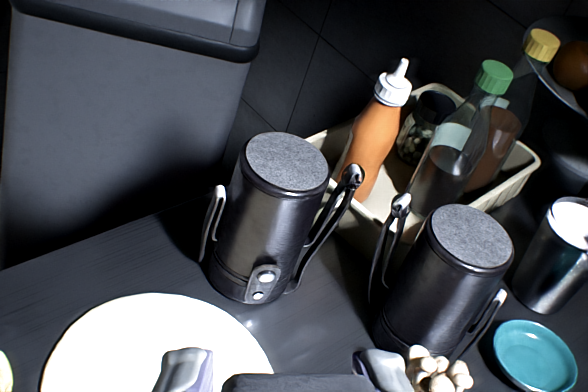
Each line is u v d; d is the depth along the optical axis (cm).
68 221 147.7
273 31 166.8
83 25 121.0
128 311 67.6
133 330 66.5
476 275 64.4
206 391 20.7
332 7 153.7
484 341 77.8
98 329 65.6
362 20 149.5
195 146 137.0
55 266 70.0
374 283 73.8
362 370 21.5
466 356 75.8
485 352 76.8
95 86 128.8
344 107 159.2
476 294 66.0
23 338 64.2
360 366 21.8
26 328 64.9
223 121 133.9
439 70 140.8
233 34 123.2
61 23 121.4
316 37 158.9
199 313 69.4
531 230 91.7
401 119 96.8
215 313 69.9
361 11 149.0
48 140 135.6
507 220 91.8
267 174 64.7
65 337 64.5
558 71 99.1
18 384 61.4
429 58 141.5
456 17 135.2
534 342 78.4
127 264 72.3
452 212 67.8
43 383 61.3
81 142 136.0
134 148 137.0
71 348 63.7
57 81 128.0
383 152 81.2
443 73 140.4
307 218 67.2
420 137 91.7
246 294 71.2
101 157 138.2
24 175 140.4
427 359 64.1
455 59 137.8
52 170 139.8
